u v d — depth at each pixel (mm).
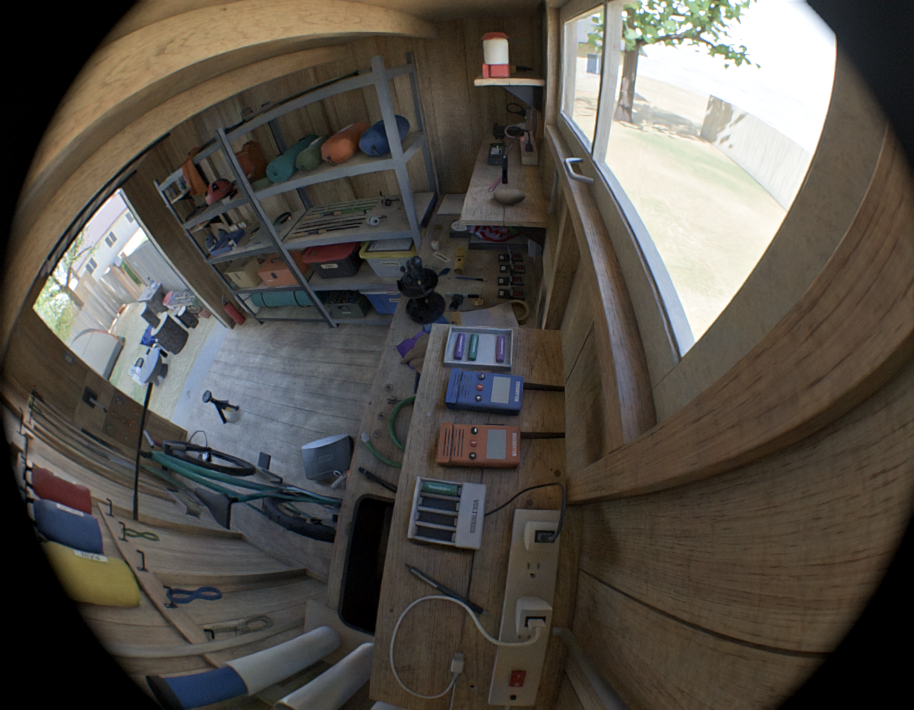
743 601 59
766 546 64
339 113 1204
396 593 288
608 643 173
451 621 263
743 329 108
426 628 257
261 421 1813
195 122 995
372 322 2136
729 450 83
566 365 668
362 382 1951
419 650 236
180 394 2005
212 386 2027
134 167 604
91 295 2443
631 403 219
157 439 1401
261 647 360
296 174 1175
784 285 75
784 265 74
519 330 514
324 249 1707
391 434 809
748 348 104
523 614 204
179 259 1640
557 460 382
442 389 462
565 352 690
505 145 1063
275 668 211
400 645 240
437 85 1085
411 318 1037
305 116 1192
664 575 145
